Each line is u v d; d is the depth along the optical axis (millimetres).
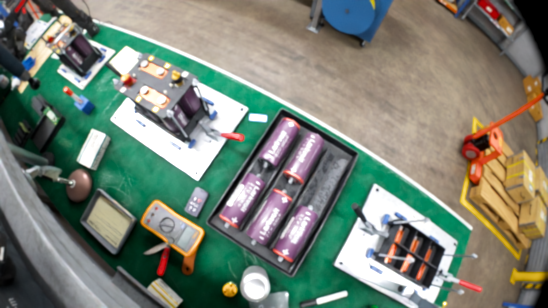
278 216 552
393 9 1950
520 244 1193
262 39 1776
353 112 1597
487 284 1219
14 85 730
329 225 606
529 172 1042
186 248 555
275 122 674
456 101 1648
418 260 532
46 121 700
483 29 2025
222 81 722
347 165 643
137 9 1952
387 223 581
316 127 635
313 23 1755
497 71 1818
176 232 566
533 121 1651
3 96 770
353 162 614
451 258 553
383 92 1646
